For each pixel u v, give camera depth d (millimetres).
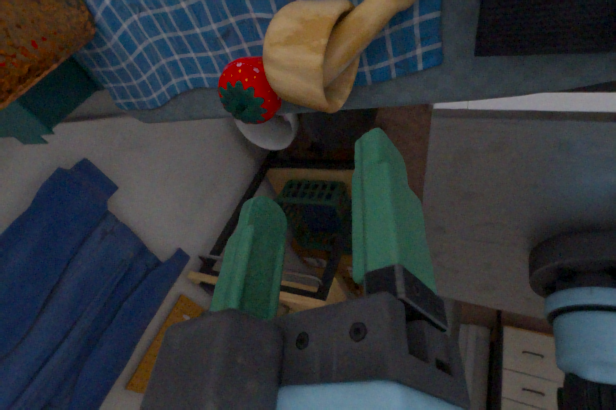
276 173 1518
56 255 761
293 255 1963
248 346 79
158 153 1058
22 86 309
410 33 257
